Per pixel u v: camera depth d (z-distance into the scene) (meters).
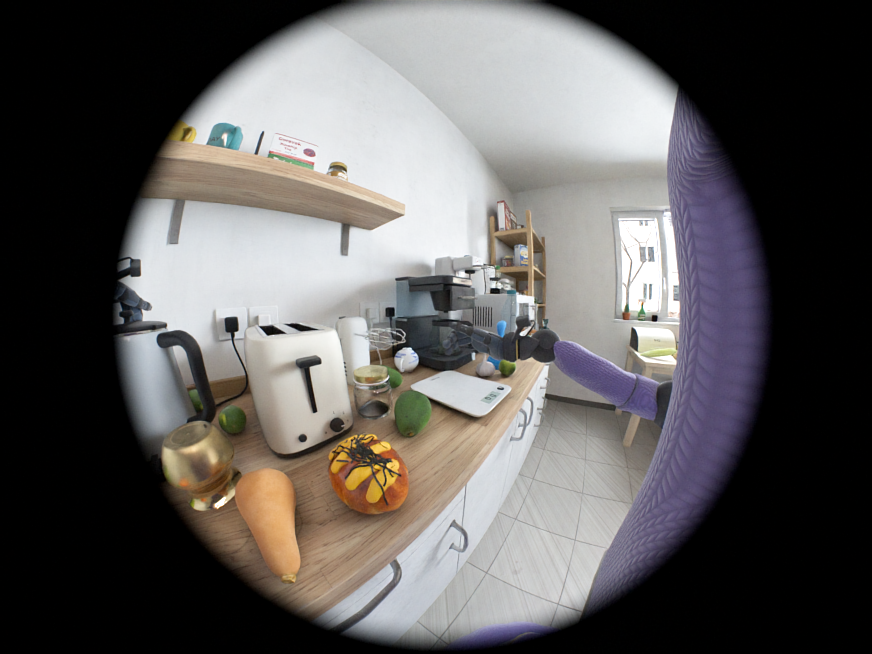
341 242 0.608
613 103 0.595
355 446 0.190
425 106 0.831
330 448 0.256
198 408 0.224
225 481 0.118
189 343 0.151
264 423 0.199
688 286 0.064
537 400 0.993
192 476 0.079
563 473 0.970
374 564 0.104
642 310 1.403
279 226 0.435
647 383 0.239
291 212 0.449
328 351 0.273
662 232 1.211
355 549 0.110
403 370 0.601
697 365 0.056
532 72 0.575
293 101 0.344
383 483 0.158
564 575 0.361
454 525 0.299
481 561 0.507
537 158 1.370
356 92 0.504
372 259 0.718
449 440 0.303
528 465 1.104
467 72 0.637
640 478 0.715
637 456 0.899
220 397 0.312
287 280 0.478
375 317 0.712
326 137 0.479
